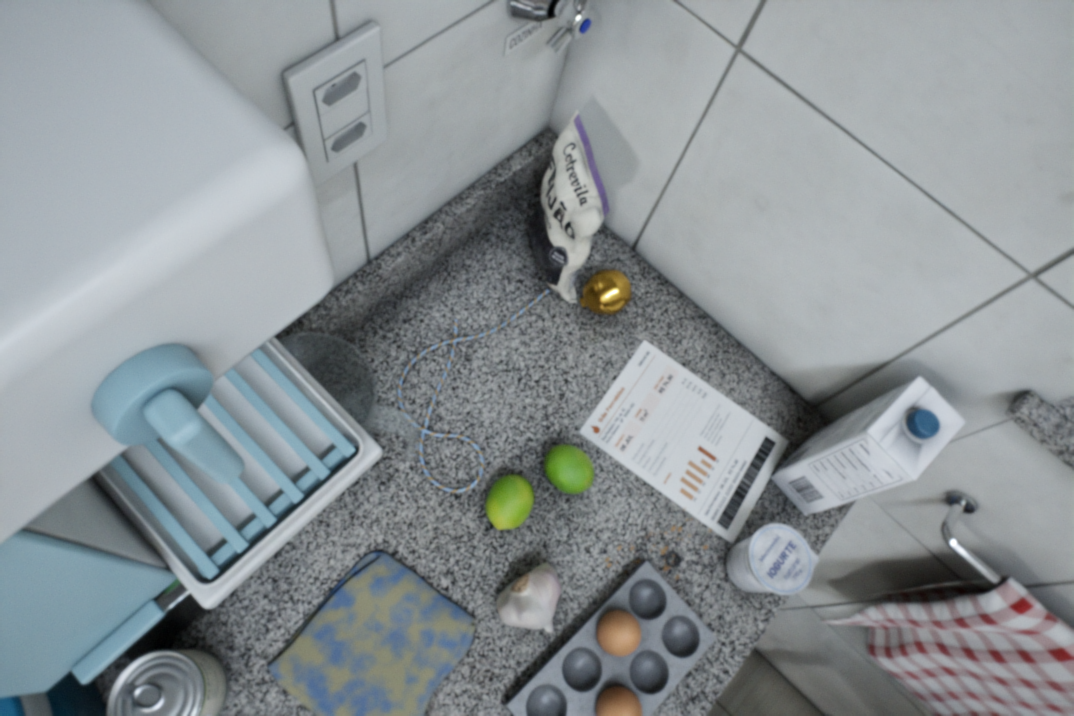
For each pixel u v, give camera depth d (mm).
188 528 468
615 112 749
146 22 211
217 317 222
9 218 178
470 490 736
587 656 680
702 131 679
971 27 454
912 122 523
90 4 210
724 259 779
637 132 745
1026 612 709
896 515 860
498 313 824
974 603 740
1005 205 514
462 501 730
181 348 214
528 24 638
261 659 645
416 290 821
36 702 484
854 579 1039
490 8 576
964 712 918
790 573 672
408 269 780
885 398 670
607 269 816
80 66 200
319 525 700
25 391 178
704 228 769
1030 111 462
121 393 198
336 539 697
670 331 848
